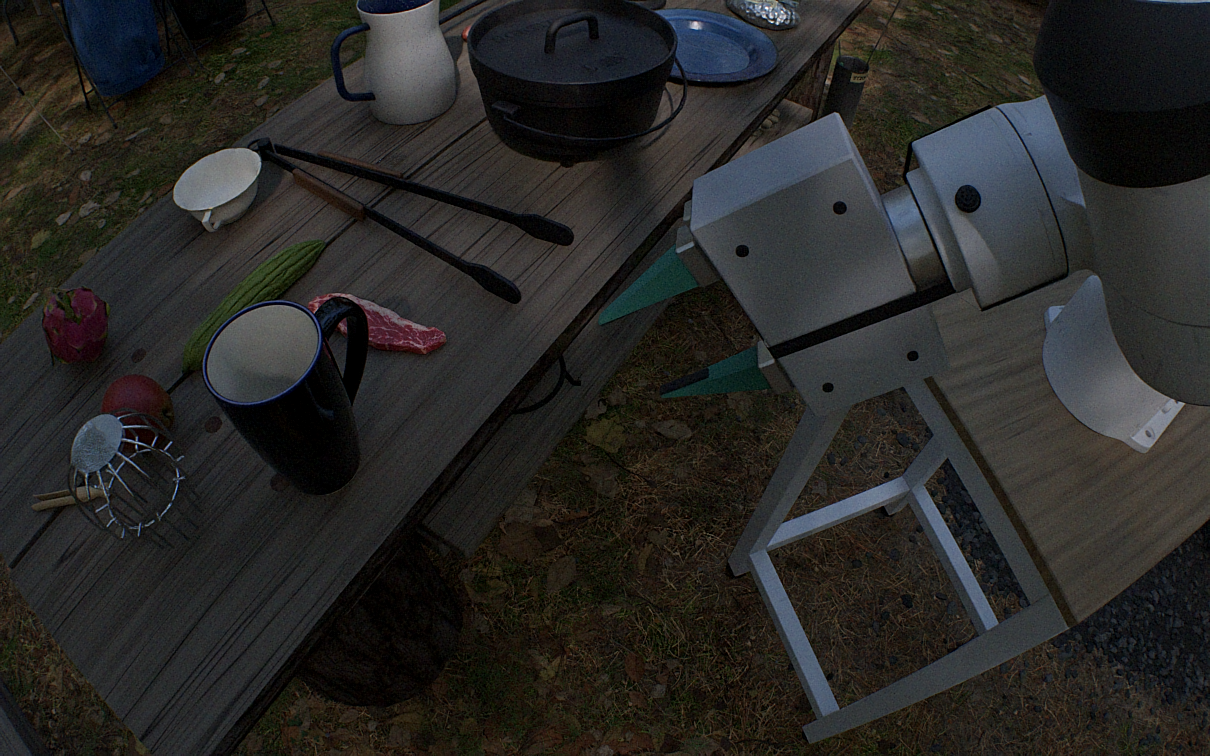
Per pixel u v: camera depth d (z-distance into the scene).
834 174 0.275
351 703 1.092
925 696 0.700
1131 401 0.527
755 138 1.569
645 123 0.730
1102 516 0.511
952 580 1.166
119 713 0.398
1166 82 0.128
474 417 0.572
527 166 0.766
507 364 0.604
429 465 0.544
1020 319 0.644
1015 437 0.559
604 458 1.435
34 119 2.275
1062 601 0.472
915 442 1.476
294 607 0.467
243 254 0.677
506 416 0.598
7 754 0.859
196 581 0.470
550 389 1.134
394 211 0.717
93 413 0.553
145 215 0.717
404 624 0.931
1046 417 0.573
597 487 1.393
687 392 0.402
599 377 1.151
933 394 0.602
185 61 2.326
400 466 0.542
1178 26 0.121
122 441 0.411
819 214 0.290
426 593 0.959
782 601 1.122
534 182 0.749
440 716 1.110
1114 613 1.214
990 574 1.285
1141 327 0.200
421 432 0.561
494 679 1.158
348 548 0.498
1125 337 0.217
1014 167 0.252
